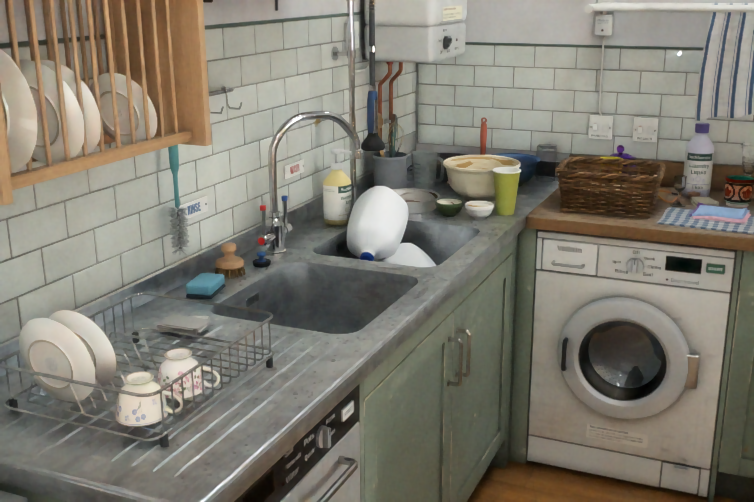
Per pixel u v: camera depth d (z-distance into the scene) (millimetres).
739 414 2816
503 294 2892
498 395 2985
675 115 3216
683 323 2810
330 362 1806
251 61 2452
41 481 1412
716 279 2733
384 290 2366
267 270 2374
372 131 2639
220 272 2311
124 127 1807
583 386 2957
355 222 2668
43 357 1541
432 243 2837
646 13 3172
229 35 2341
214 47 2286
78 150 1601
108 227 1994
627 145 3311
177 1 1815
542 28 3331
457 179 3010
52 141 1594
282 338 1921
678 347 2798
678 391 2837
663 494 2979
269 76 2547
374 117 2598
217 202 2379
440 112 3569
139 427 1491
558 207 2998
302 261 2447
